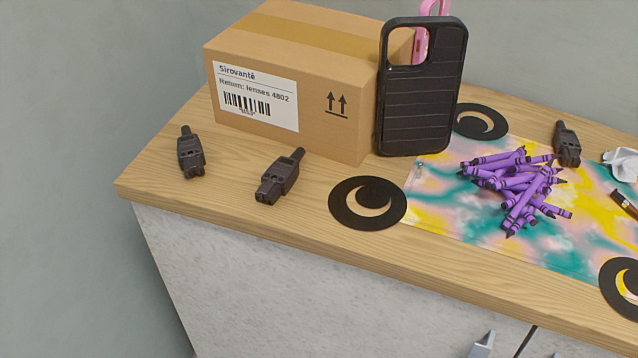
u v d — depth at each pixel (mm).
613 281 508
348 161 572
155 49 709
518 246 527
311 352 764
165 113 802
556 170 532
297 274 607
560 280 508
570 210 559
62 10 514
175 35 739
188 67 809
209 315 785
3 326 614
